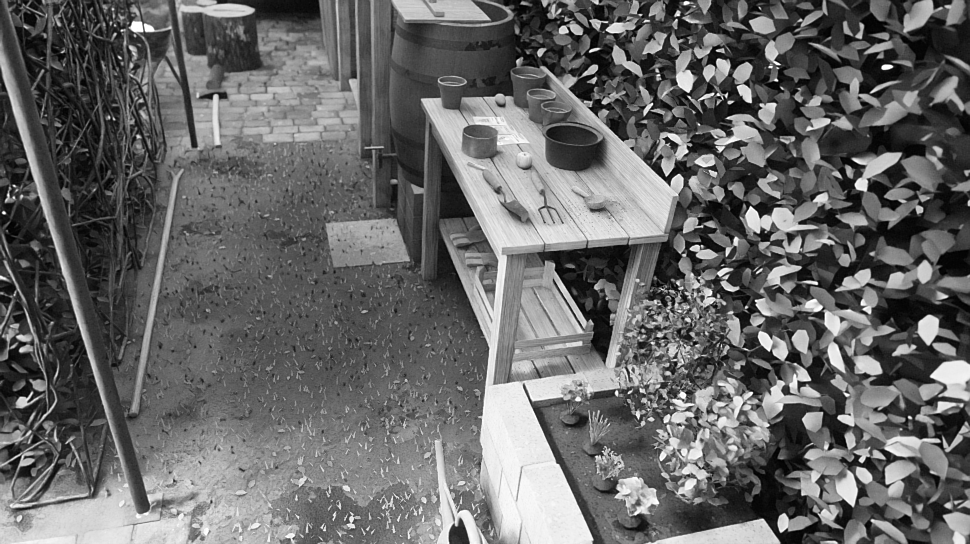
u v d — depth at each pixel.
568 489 1.725
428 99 2.745
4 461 2.089
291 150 4.167
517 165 2.284
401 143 3.036
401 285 3.105
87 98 2.932
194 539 1.999
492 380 2.159
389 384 2.557
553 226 1.987
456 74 2.770
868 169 1.360
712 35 1.790
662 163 2.080
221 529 2.032
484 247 2.892
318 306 2.936
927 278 1.261
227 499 2.118
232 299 2.933
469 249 2.870
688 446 1.652
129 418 2.355
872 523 1.554
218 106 4.635
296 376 2.580
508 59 2.870
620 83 2.374
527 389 2.013
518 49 3.267
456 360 2.717
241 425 2.365
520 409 1.941
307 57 5.598
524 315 2.527
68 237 1.545
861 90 1.731
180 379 2.524
